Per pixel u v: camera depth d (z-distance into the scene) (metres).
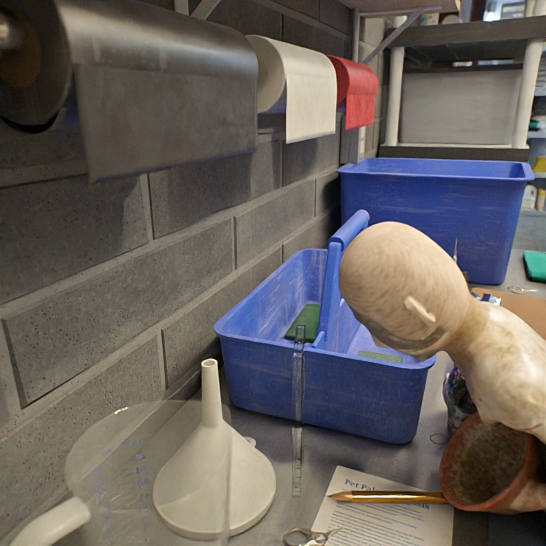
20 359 0.416
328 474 0.543
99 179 0.303
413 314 0.388
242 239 0.785
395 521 0.482
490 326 0.419
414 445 0.588
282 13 0.834
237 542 0.462
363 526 0.477
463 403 0.583
